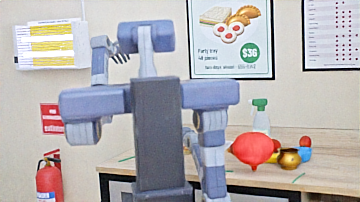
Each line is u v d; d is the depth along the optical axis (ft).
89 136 4.593
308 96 7.036
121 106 4.282
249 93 7.420
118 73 8.404
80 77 8.773
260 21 7.133
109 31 8.360
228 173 5.858
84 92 4.211
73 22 8.105
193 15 7.582
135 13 8.085
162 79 4.068
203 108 4.814
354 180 5.343
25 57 8.913
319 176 5.554
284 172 5.783
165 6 7.825
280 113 7.254
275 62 7.174
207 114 4.851
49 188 8.848
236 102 4.528
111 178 6.472
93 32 8.507
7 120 9.719
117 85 4.533
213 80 4.557
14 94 9.534
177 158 4.188
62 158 9.237
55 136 9.233
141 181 4.136
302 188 5.300
